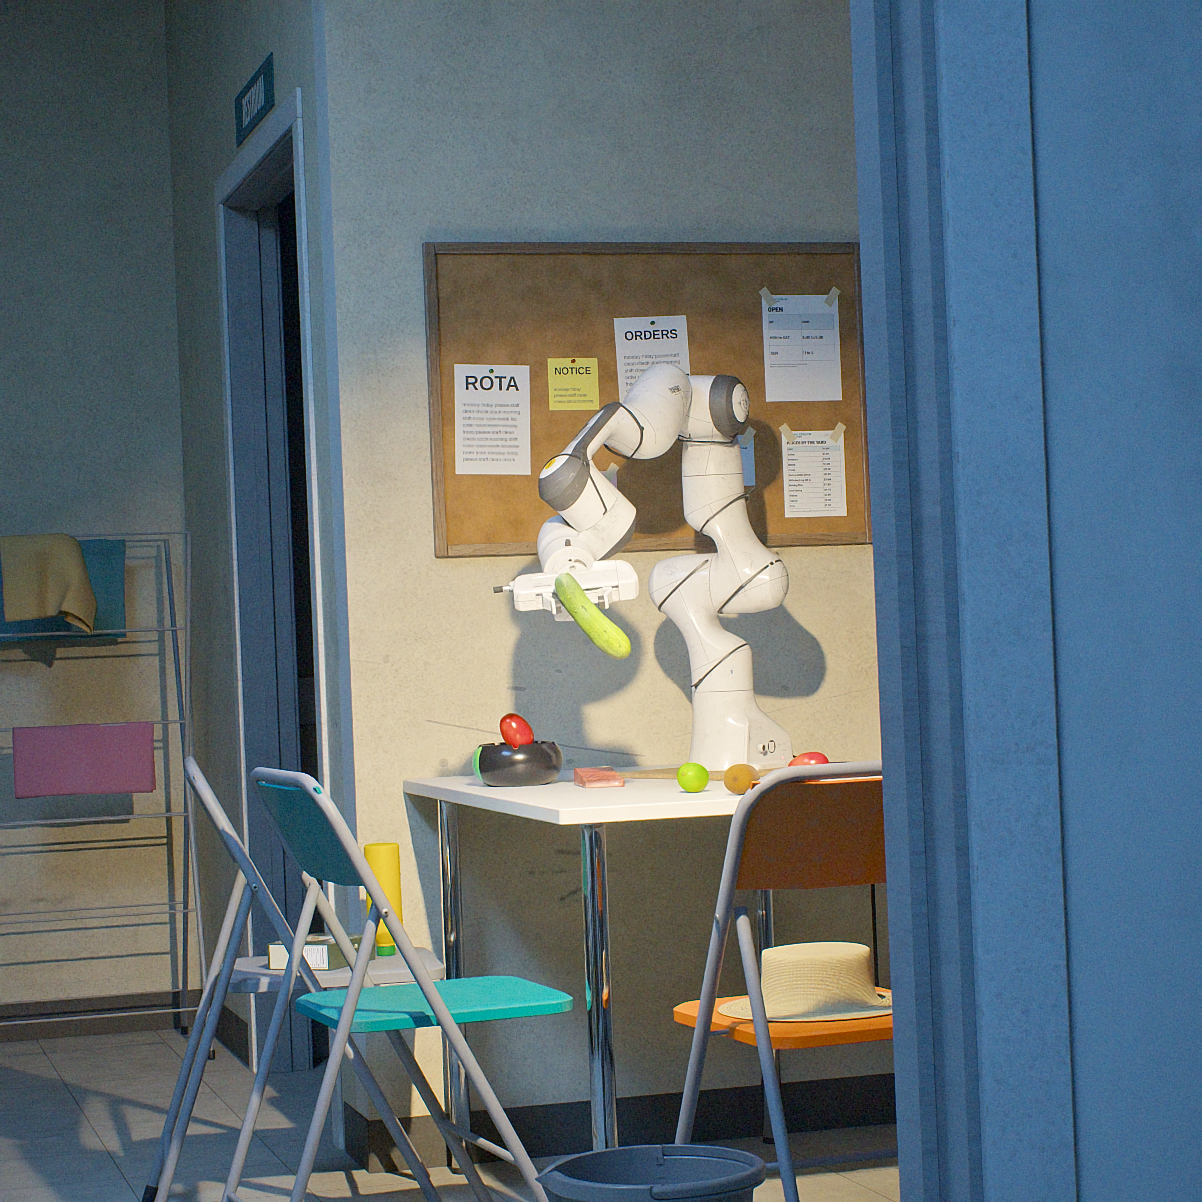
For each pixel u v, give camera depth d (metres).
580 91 5.342
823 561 5.465
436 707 5.238
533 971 5.282
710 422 4.787
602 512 4.496
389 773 5.210
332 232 5.206
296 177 5.480
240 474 6.458
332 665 5.369
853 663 5.478
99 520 7.245
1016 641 1.750
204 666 7.059
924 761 1.792
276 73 5.722
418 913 5.221
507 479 5.270
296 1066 6.468
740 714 4.877
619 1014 5.328
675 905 5.364
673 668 5.373
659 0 5.391
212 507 6.822
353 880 4.151
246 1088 6.241
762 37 5.450
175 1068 6.582
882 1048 5.480
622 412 4.616
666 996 5.356
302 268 5.454
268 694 6.454
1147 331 1.794
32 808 7.182
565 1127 5.290
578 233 5.335
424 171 5.252
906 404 1.797
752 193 5.438
